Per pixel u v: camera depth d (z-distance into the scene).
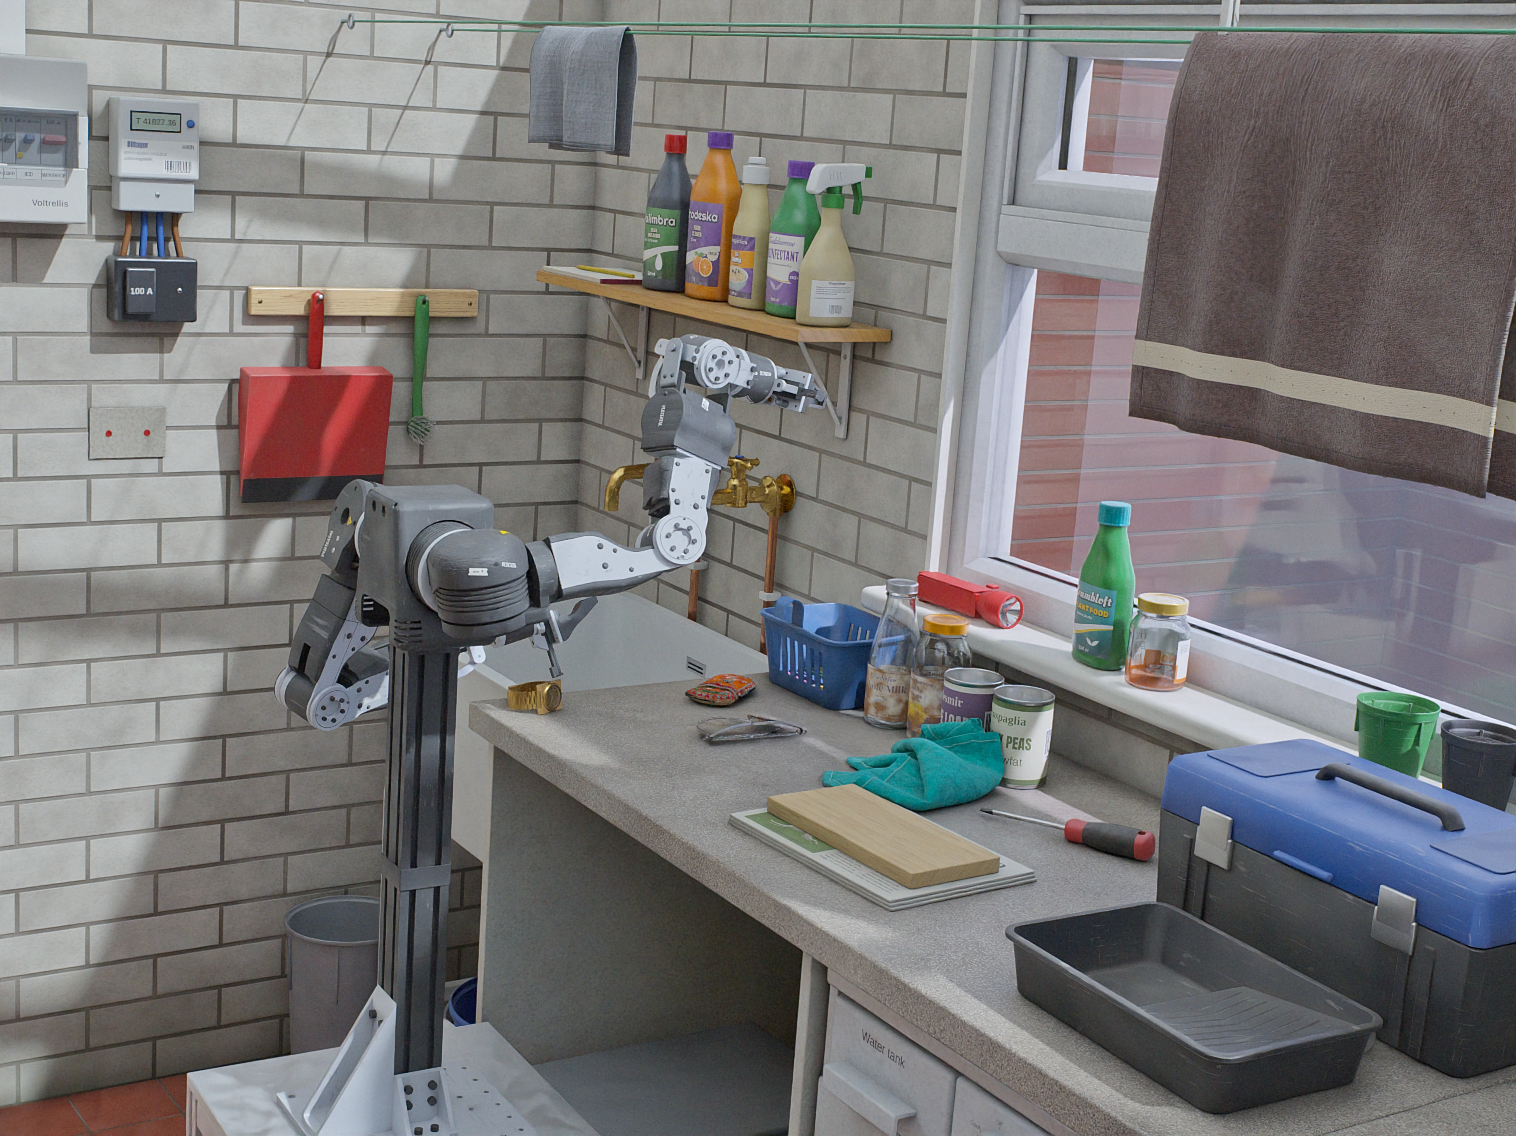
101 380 3.275
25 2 3.096
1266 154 1.900
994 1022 1.865
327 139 3.385
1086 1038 1.846
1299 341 1.868
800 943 2.089
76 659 3.349
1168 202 2.011
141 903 3.498
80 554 3.316
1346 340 1.843
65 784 3.384
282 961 3.660
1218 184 1.952
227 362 3.376
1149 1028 1.761
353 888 3.704
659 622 3.408
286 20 3.308
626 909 2.913
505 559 2.191
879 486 2.991
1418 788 2.036
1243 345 1.944
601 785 2.434
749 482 3.284
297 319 3.423
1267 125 1.895
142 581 3.380
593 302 3.685
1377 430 1.797
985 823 2.396
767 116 3.184
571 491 3.766
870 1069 2.061
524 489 3.714
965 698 2.574
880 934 2.047
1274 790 1.997
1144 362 2.049
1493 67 1.699
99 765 3.408
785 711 2.786
